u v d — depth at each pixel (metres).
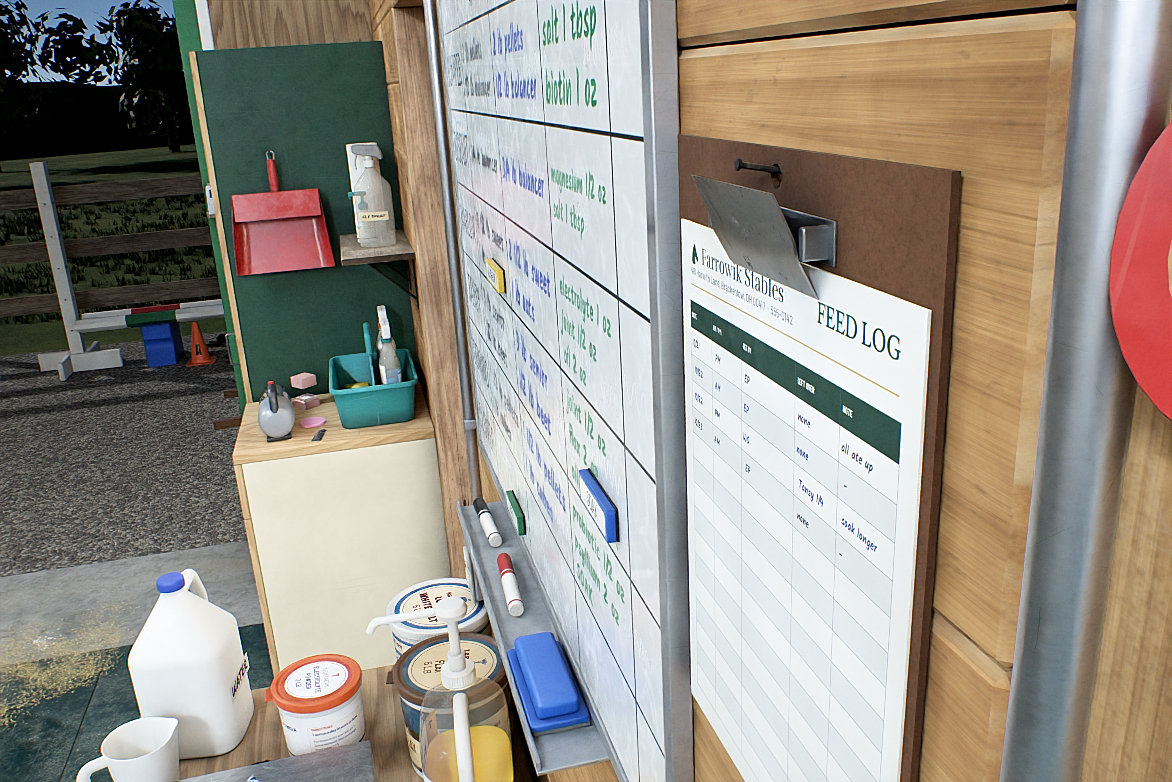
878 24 0.305
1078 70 0.179
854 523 0.343
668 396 0.524
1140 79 0.171
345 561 2.872
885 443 0.315
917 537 0.305
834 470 0.353
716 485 0.480
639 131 0.508
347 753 1.372
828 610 0.372
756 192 0.343
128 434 5.573
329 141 2.990
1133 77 0.171
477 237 1.212
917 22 0.302
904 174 0.286
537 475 0.989
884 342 0.307
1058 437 0.198
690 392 0.501
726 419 0.455
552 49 0.679
